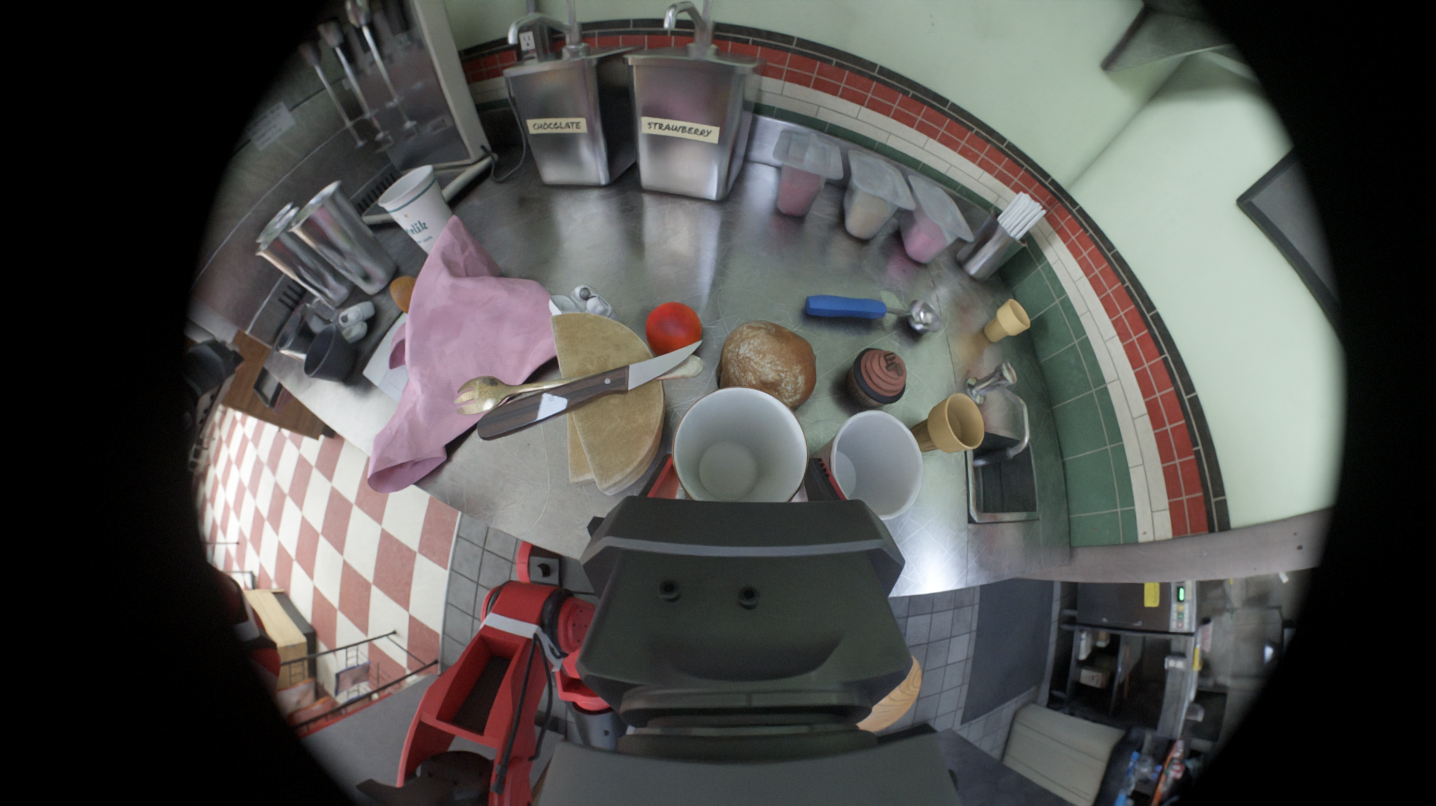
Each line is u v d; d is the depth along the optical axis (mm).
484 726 129
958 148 389
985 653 915
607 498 219
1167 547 140
